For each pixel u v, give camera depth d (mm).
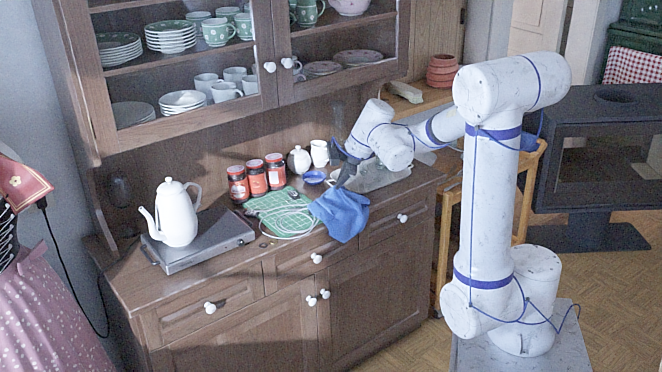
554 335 1695
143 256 1856
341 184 2022
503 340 1678
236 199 2105
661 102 2894
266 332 2035
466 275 1485
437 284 2651
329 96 2379
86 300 2082
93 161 1602
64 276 1995
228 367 1985
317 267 2068
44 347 1500
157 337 1745
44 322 1508
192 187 2141
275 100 1874
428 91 2789
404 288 2461
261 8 1716
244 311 1928
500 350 1692
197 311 1809
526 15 3810
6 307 1412
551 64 1311
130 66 1546
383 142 1804
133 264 1820
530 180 2781
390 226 2239
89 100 1511
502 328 1684
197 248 1808
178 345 1808
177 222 1763
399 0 2036
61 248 1949
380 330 2476
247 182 2113
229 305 1876
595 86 3116
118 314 1943
